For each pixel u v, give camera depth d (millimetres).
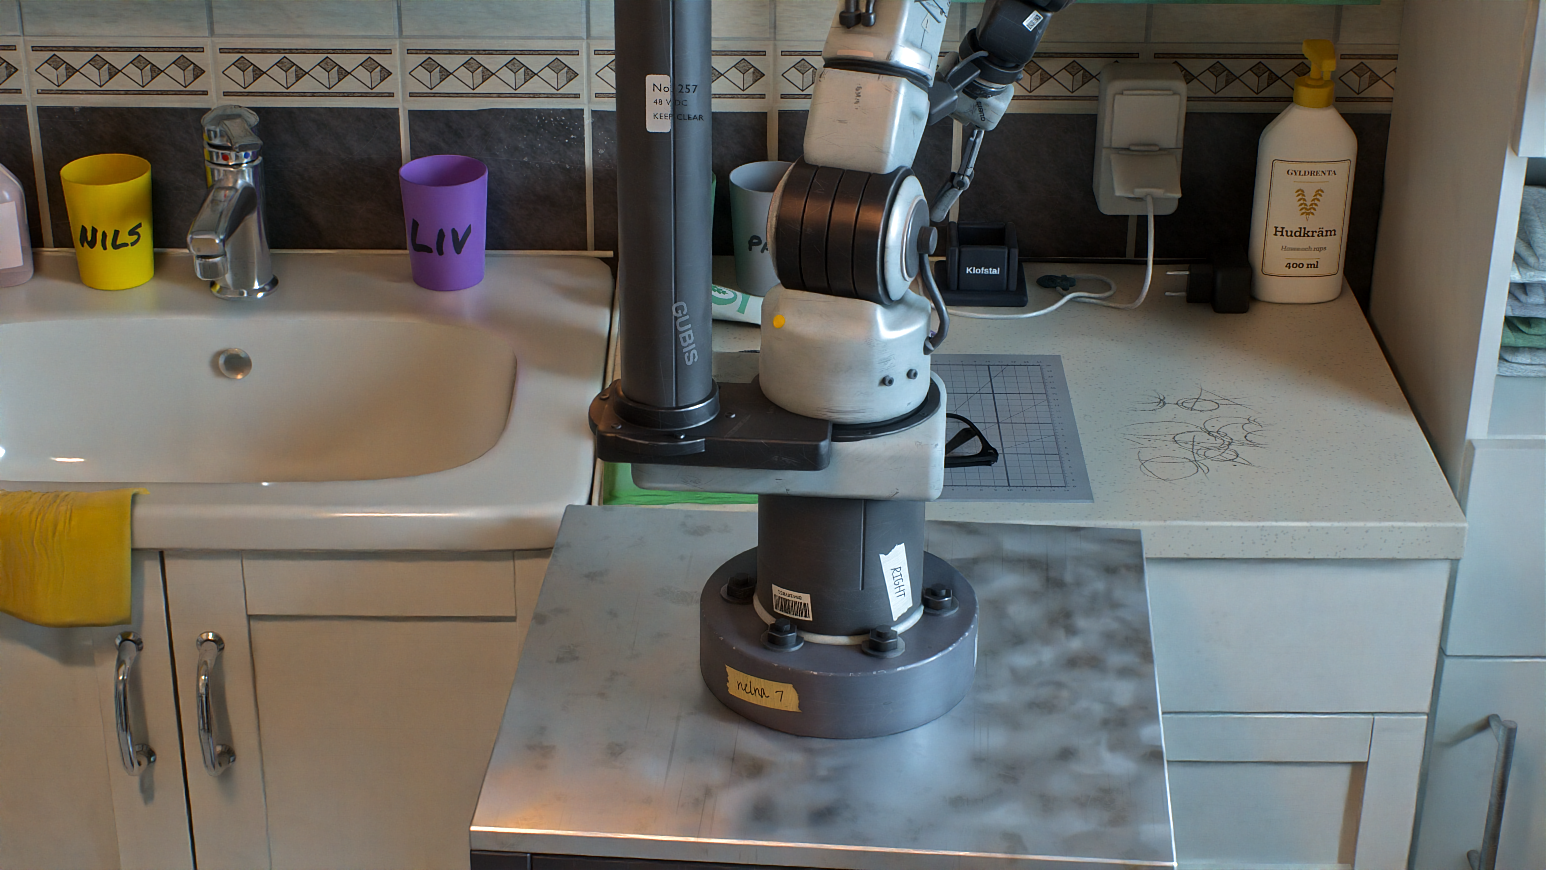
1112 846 1473
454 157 2191
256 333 2138
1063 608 1703
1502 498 1971
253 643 1914
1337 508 1865
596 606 1700
